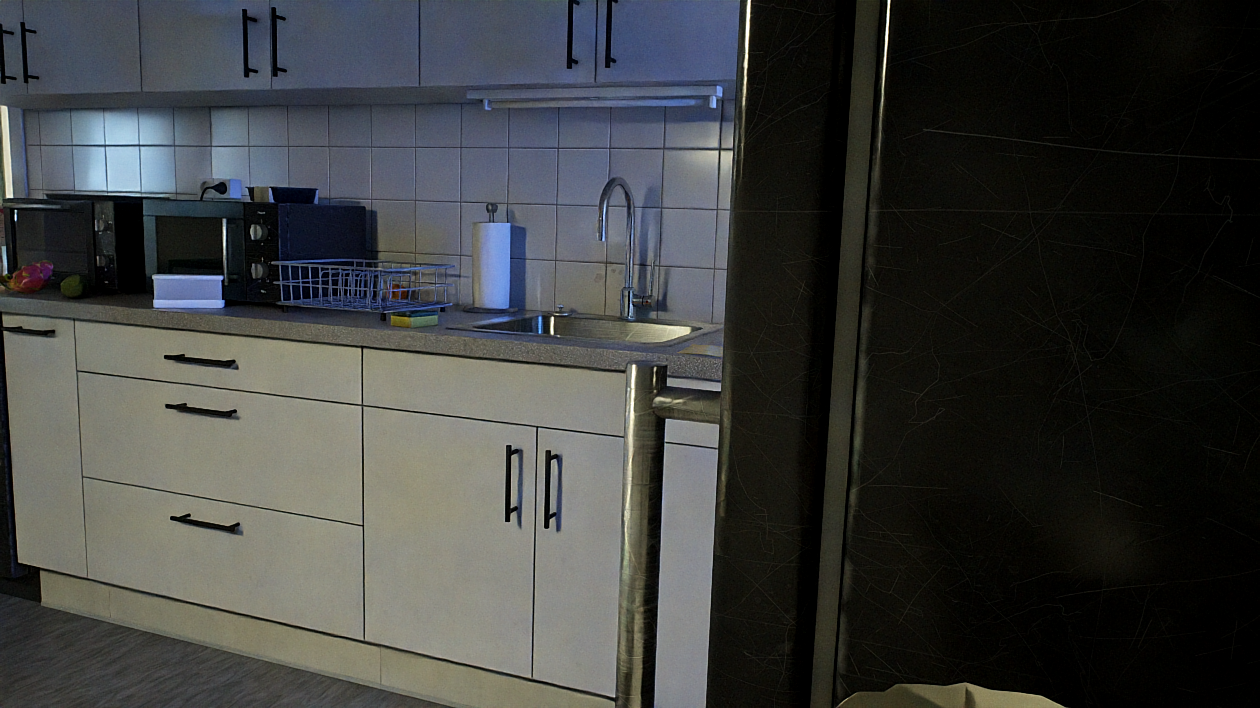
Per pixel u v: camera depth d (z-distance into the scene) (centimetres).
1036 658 40.9
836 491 44.3
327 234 258.9
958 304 40.2
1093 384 38.7
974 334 40.1
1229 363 36.9
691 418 49.3
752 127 42.4
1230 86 35.7
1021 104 38.4
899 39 39.7
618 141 250.2
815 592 45.1
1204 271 36.8
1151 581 38.9
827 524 44.7
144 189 311.6
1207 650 38.4
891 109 40.2
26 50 273.7
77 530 259.9
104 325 246.6
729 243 43.9
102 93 271.9
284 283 235.5
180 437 241.9
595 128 252.1
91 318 242.5
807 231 42.1
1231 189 36.1
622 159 250.4
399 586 222.8
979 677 41.8
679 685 199.6
